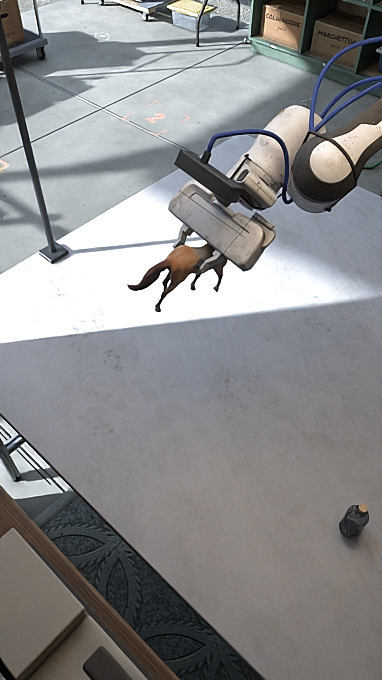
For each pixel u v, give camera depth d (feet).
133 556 5.819
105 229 4.990
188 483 3.369
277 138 2.668
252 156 2.870
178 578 3.000
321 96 12.736
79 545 5.891
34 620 2.114
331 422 3.661
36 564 2.253
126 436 3.583
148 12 15.300
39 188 4.202
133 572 5.711
